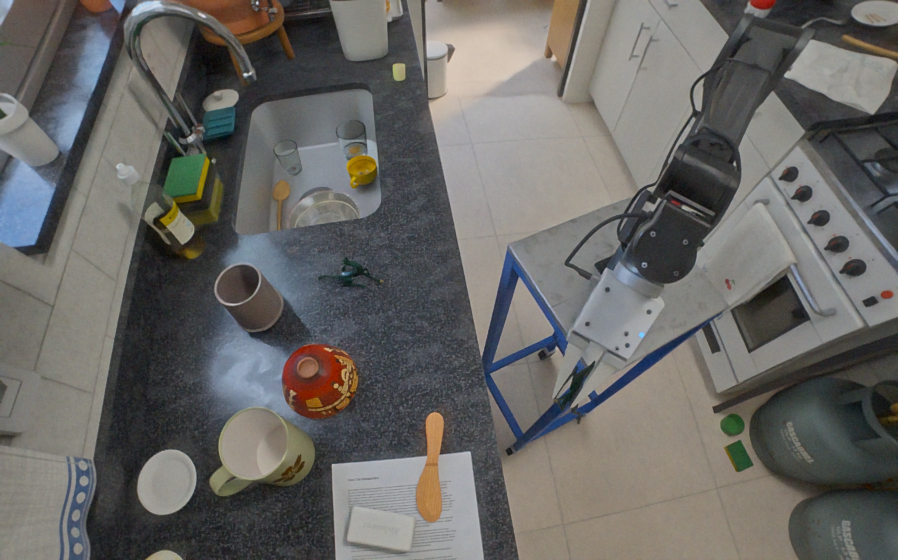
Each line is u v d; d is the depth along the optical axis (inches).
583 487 57.21
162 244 30.37
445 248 31.16
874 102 39.27
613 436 60.17
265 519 23.36
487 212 76.88
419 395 26.62
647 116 67.66
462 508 23.78
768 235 43.11
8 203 19.81
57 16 25.98
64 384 20.43
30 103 22.91
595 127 87.43
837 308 38.52
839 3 47.22
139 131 29.36
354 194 42.95
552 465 58.55
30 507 15.02
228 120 37.48
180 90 35.11
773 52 17.62
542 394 62.88
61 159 21.17
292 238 31.59
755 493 56.27
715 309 28.22
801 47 17.93
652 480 57.41
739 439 59.62
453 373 27.22
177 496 23.53
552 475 57.97
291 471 22.03
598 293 18.81
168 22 35.00
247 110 38.20
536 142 84.92
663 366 64.65
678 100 58.81
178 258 30.95
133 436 24.29
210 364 27.35
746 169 48.60
